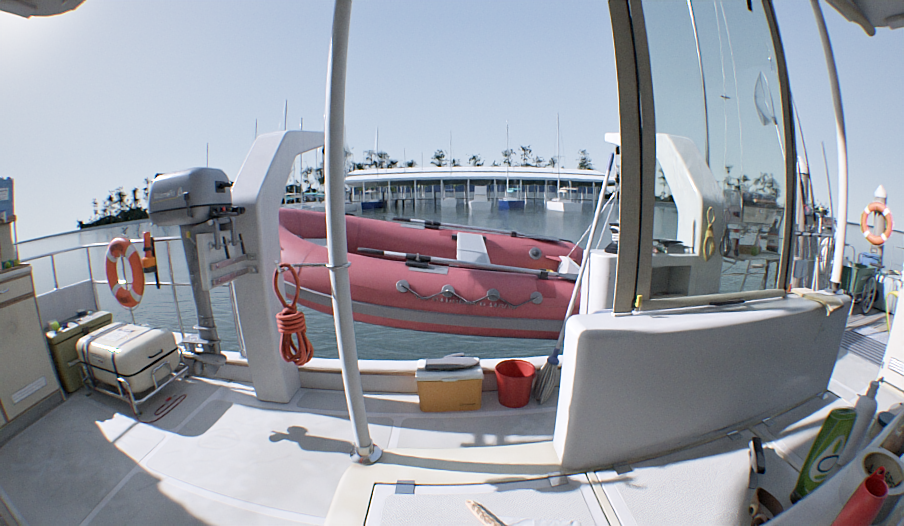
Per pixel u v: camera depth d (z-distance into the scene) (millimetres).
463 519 537
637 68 595
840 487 182
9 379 507
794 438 567
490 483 643
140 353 1241
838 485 189
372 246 3001
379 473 657
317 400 1648
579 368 626
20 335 665
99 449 787
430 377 1567
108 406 1109
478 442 1378
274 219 1543
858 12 546
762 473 455
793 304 662
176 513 696
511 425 1498
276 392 1555
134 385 1163
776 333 639
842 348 1645
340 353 652
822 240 2314
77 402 1001
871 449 172
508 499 588
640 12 569
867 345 1545
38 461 448
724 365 639
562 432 694
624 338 606
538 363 1833
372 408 1621
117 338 1254
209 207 1115
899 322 934
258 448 1190
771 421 667
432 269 2029
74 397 1027
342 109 575
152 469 849
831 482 201
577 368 631
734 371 646
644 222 661
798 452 514
